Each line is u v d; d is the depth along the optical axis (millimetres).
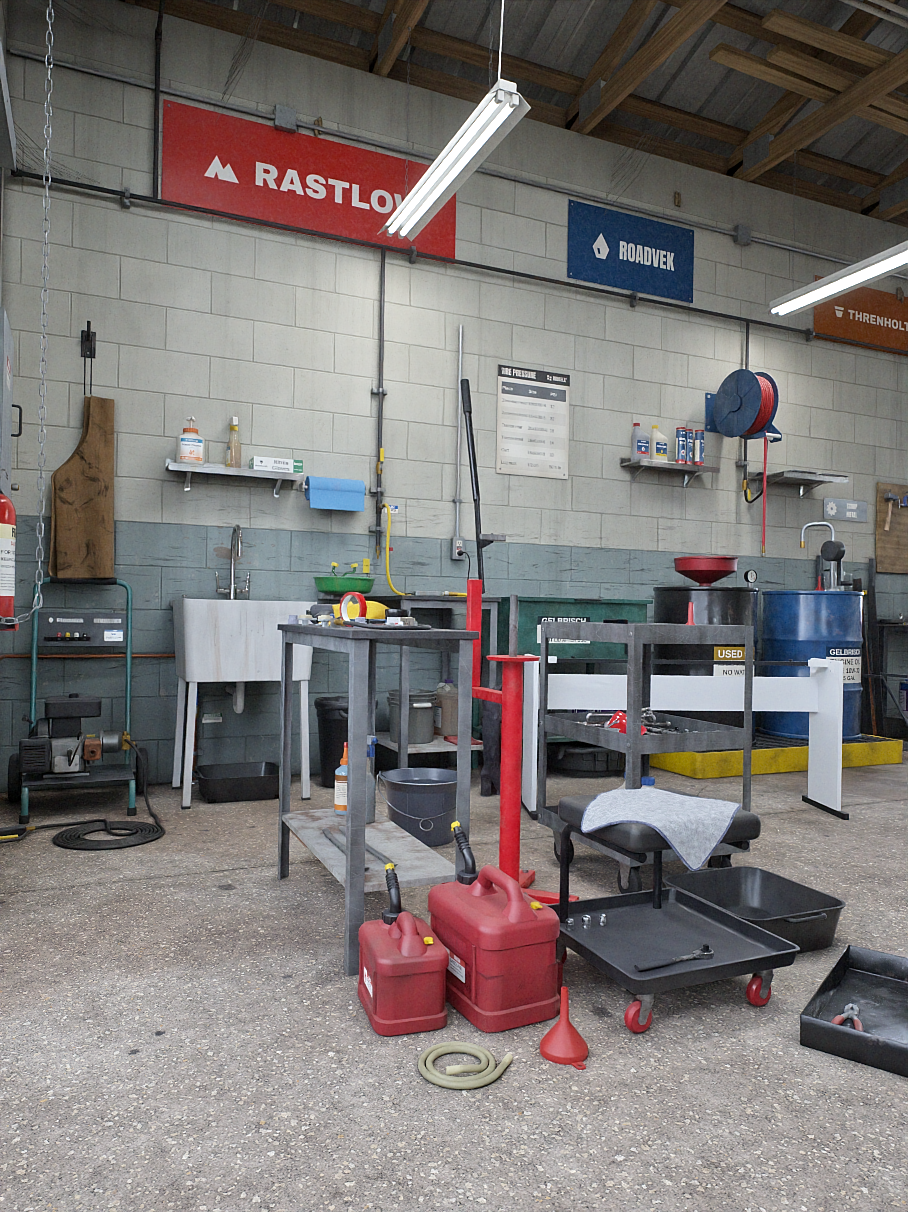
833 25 4682
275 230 4137
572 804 1902
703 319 5202
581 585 4857
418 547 4449
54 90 3739
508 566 4665
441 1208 1158
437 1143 1300
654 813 1775
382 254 4305
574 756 4254
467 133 3242
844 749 4672
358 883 1898
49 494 3740
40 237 3720
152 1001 1752
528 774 3493
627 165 4968
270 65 4121
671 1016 1727
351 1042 1600
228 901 2360
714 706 3641
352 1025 1666
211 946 2043
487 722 3788
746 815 1809
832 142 5489
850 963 1968
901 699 5725
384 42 4261
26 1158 1247
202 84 3992
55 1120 1341
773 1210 1166
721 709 3643
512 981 1663
